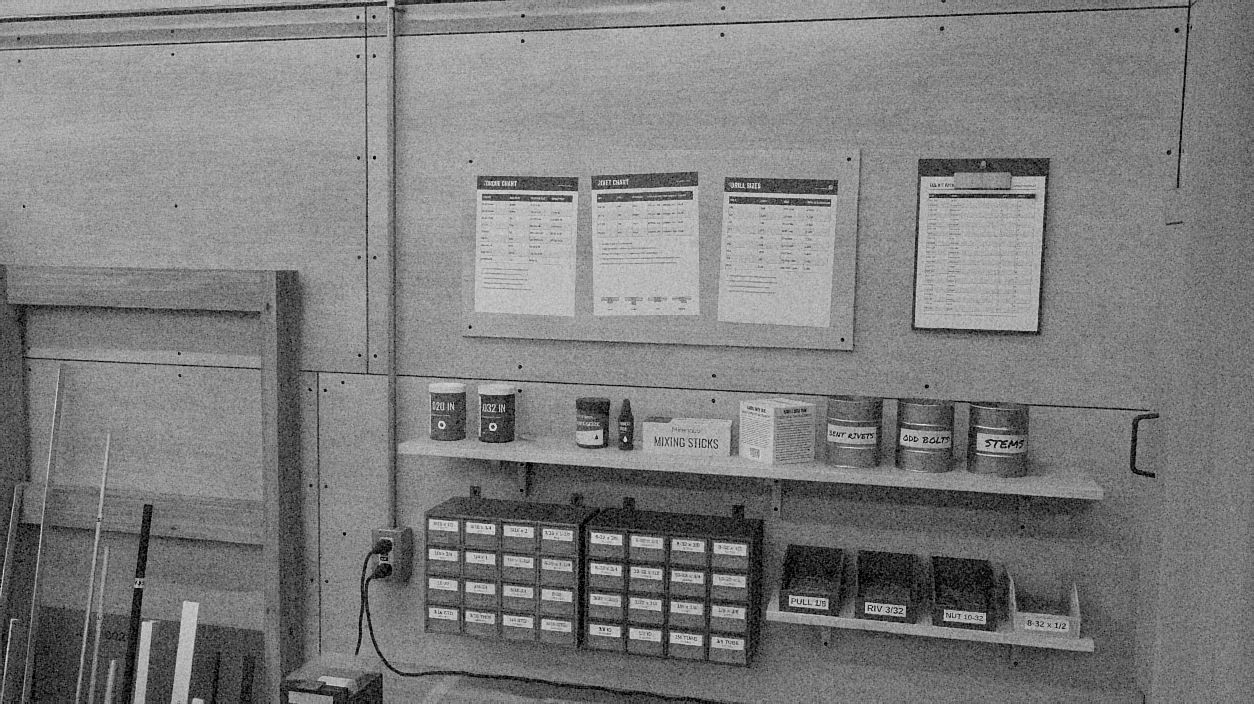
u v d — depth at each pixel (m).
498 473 2.206
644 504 2.135
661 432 1.978
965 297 1.940
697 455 1.972
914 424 1.849
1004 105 1.907
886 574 2.015
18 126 2.418
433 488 2.245
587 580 2.017
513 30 2.118
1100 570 1.935
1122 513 1.918
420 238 2.203
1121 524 1.920
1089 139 1.878
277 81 2.251
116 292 2.324
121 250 2.379
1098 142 1.875
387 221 2.218
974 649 2.001
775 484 2.045
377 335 2.246
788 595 1.879
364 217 2.229
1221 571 0.093
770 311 2.029
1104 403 1.909
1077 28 1.868
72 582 2.489
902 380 1.992
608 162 2.082
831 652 2.068
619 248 2.091
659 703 2.103
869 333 1.999
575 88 2.096
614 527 1.996
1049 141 1.894
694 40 2.032
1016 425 1.812
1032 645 1.781
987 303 1.932
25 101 2.408
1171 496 0.110
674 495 2.118
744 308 2.041
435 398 2.078
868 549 2.034
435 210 2.190
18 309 2.429
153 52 2.317
